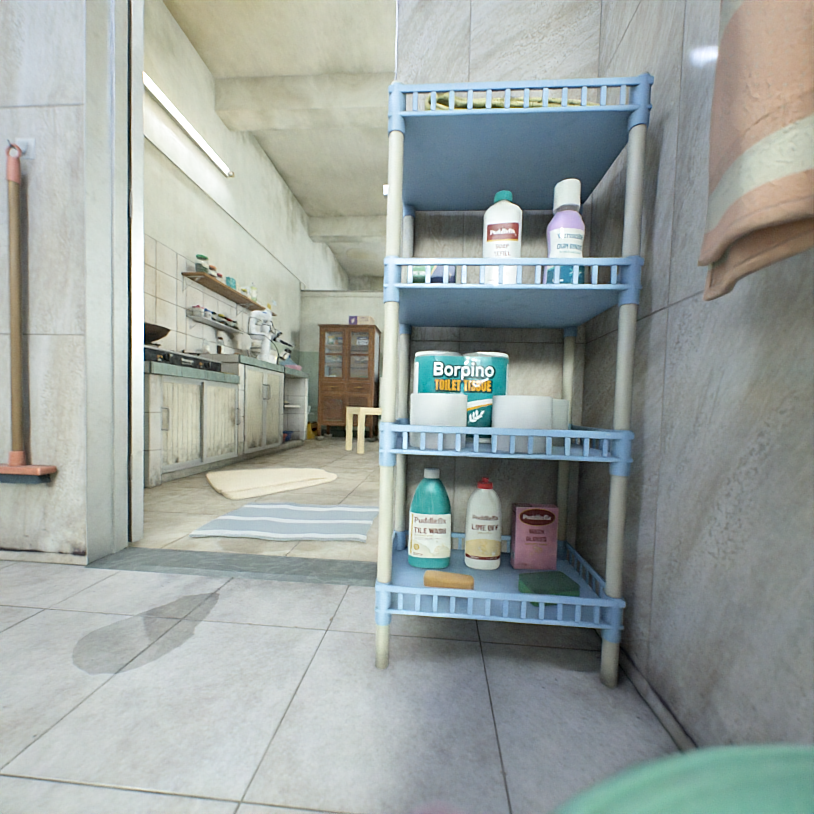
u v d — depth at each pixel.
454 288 0.577
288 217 4.569
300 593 0.846
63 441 0.946
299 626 0.720
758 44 0.259
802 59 0.235
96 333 0.955
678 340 0.511
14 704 0.518
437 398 0.610
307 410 4.274
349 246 6.165
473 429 0.580
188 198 2.775
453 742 0.479
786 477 0.347
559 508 0.828
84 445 0.942
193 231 2.843
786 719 0.340
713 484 0.438
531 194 0.768
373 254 6.459
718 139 0.307
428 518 0.752
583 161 0.662
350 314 4.999
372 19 2.540
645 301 0.597
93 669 0.589
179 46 2.632
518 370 0.853
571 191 0.620
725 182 0.289
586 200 0.828
